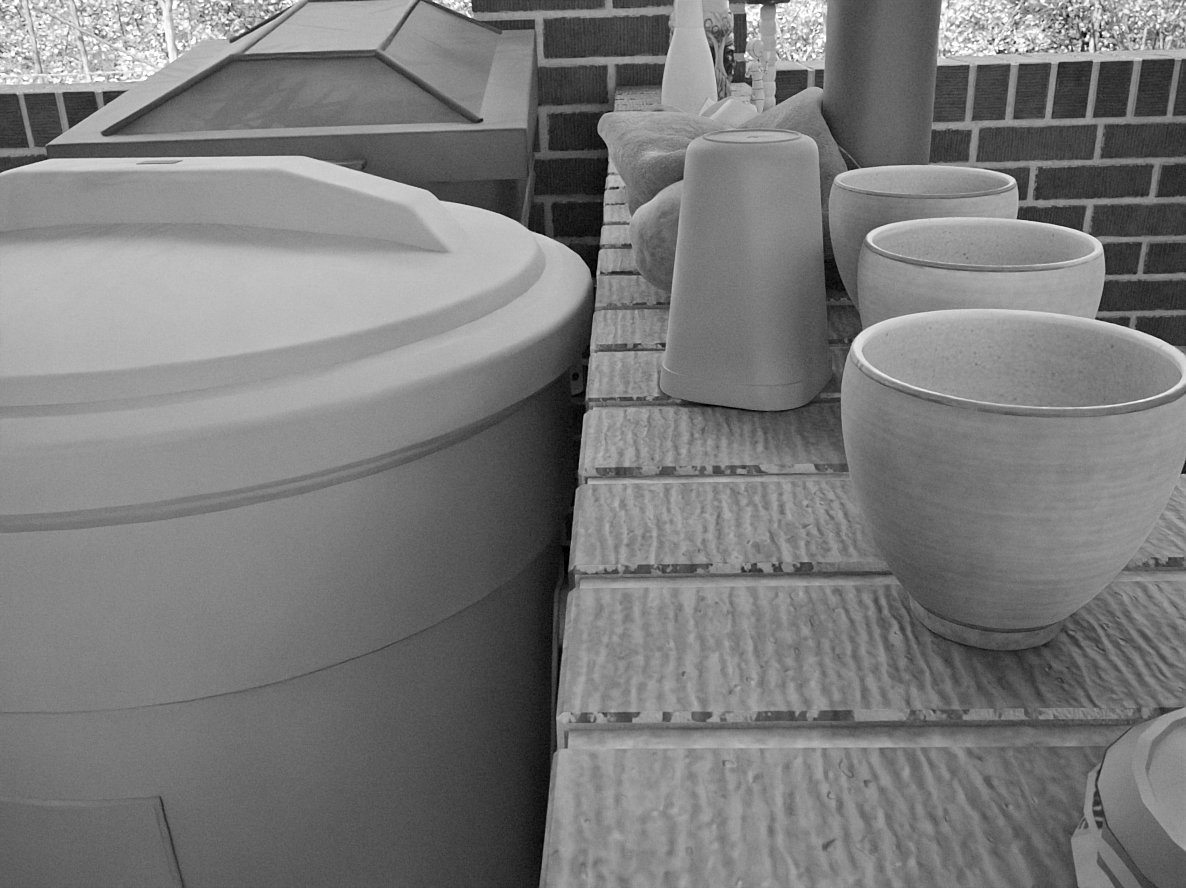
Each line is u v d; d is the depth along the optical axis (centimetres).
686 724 25.9
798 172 41.4
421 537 62.4
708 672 27.3
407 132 108.0
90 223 72.3
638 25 171.3
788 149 41.1
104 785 61.5
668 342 45.2
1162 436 23.9
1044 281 34.6
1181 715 19.7
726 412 43.6
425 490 61.8
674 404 45.4
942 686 26.5
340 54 116.3
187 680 58.3
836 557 32.6
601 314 56.7
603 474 39.0
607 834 22.4
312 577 59.0
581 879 21.3
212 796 62.8
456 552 64.8
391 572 61.7
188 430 52.1
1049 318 29.6
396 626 63.0
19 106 199.7
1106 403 29.1
